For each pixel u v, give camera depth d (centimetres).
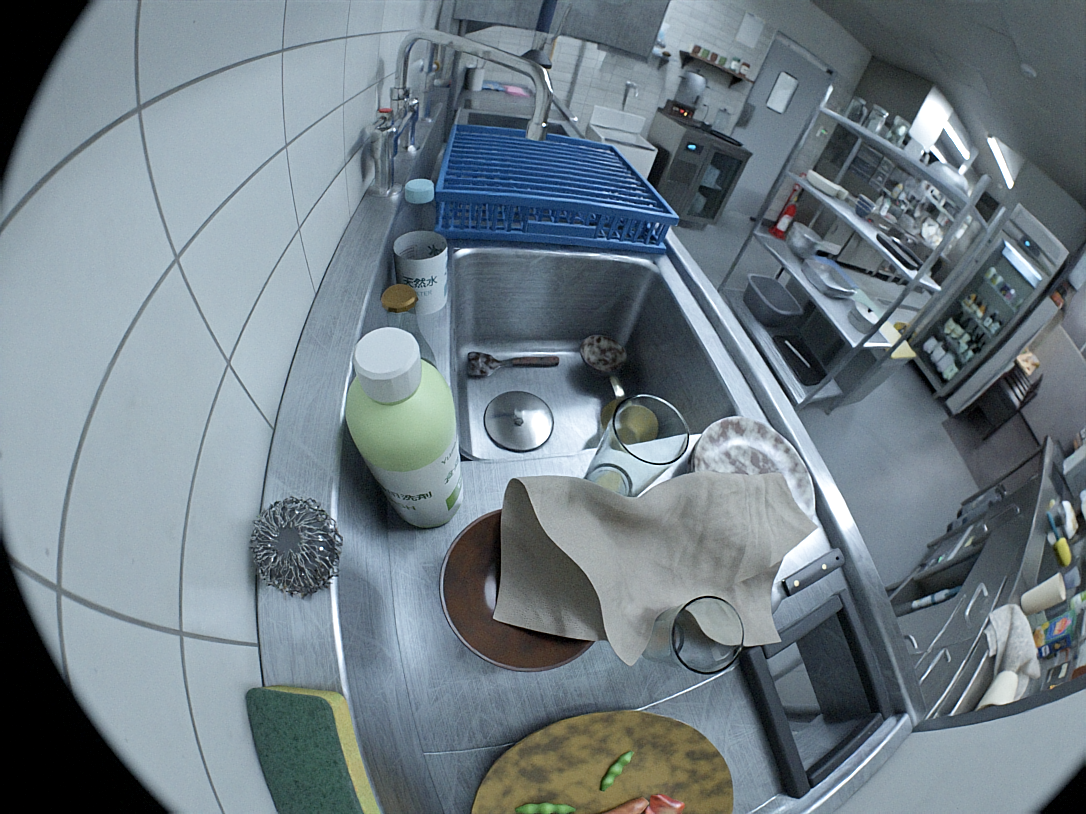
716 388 60.1
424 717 19.4
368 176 42.5
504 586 28.6
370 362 17.1
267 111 13.8
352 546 19.3
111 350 5.1
